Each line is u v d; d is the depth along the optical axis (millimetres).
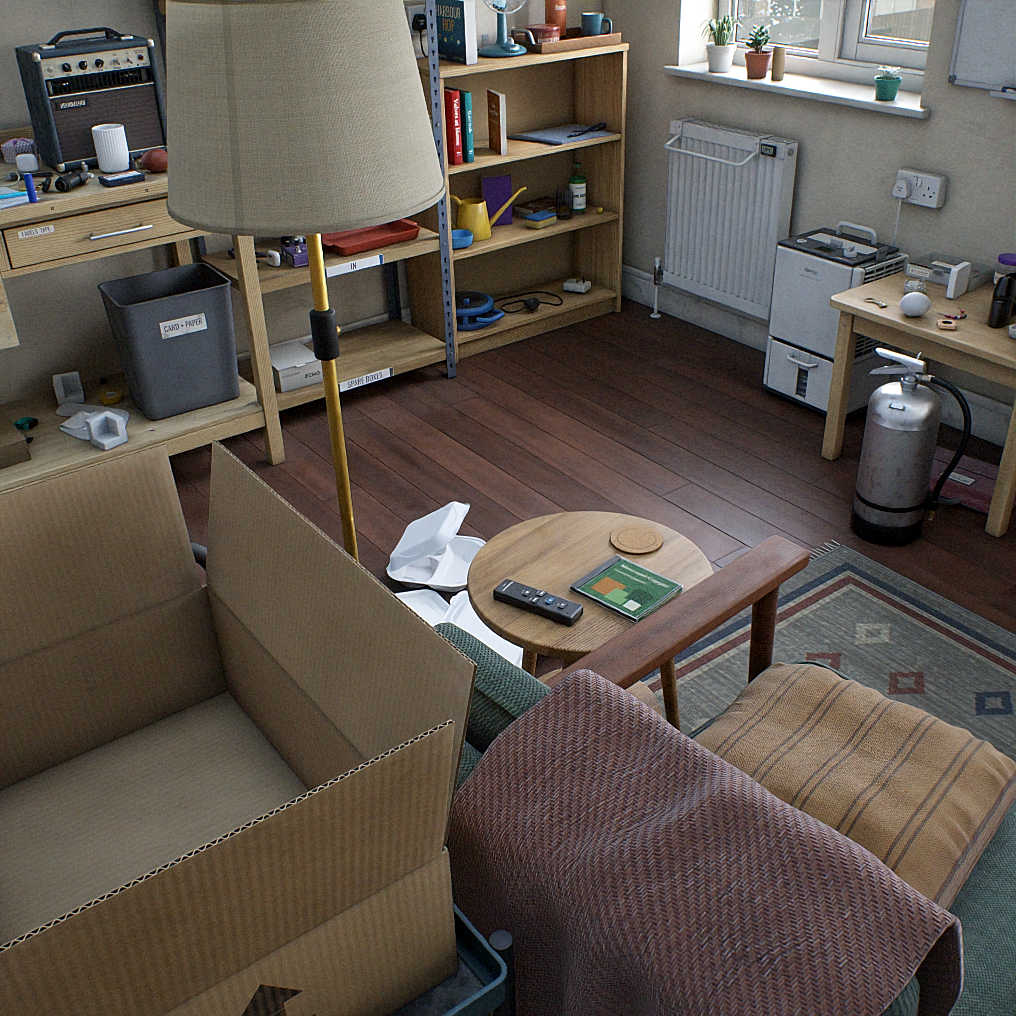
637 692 2062
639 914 864
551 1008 1019
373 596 893
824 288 3327
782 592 2689
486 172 4050
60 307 3341
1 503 1033
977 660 2444
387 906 838
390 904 839
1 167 2946
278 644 1049
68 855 1051
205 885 677
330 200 1209
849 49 3523
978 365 2765
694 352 3994
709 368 3866
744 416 3534
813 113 3483
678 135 3842
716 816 897
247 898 715
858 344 3338
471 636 1140
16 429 3009
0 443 2937
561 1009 1002
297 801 687
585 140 3928
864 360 3393
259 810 1096
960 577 2731
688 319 4244
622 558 1902
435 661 831
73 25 3046
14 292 3242
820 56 3600
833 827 1299
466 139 3647
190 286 3278
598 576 1841
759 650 1827
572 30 3972
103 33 3101
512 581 1818
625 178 4291
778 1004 789
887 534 2839
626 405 3628
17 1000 630
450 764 776
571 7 4006
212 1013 768
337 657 958
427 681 844
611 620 1750
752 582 1688
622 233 4199
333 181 1203
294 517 987
